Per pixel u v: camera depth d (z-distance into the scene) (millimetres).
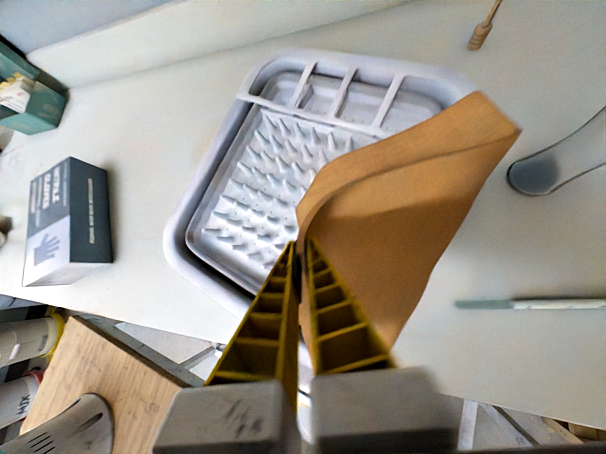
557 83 255
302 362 196
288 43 397
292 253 103
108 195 437
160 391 389
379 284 143
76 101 567
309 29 390
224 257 285
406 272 144
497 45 286
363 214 137
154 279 357
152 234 381
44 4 405
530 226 231
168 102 456
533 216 232
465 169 130
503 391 207
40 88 531
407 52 322
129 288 367
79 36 450
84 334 471
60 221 360
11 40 484
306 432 1006
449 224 144
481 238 241
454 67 296
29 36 471
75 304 395
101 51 471
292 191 270
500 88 272
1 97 526
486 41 292
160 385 391
